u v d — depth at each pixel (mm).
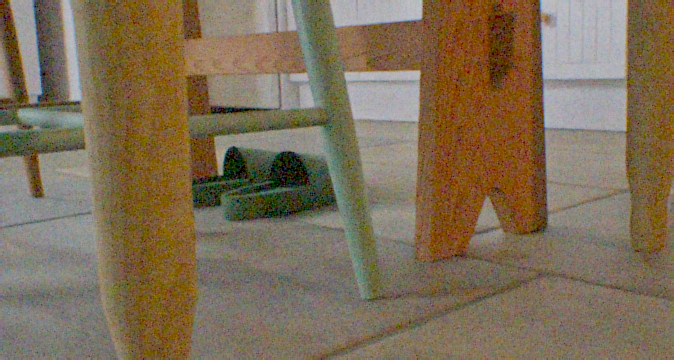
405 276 792
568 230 974
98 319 689
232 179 1333
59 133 532
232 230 1042
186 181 415
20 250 967
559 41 2223
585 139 2008
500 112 900
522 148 938
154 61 389
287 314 685
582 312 663
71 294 769
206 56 1314
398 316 669
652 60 808
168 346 418
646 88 817
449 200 849
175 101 401
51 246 984
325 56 673
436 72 816
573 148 1824
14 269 875
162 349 417
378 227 1031
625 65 2084
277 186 1236
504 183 919
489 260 852
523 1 910
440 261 846
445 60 821
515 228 952
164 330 414
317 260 868
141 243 400
